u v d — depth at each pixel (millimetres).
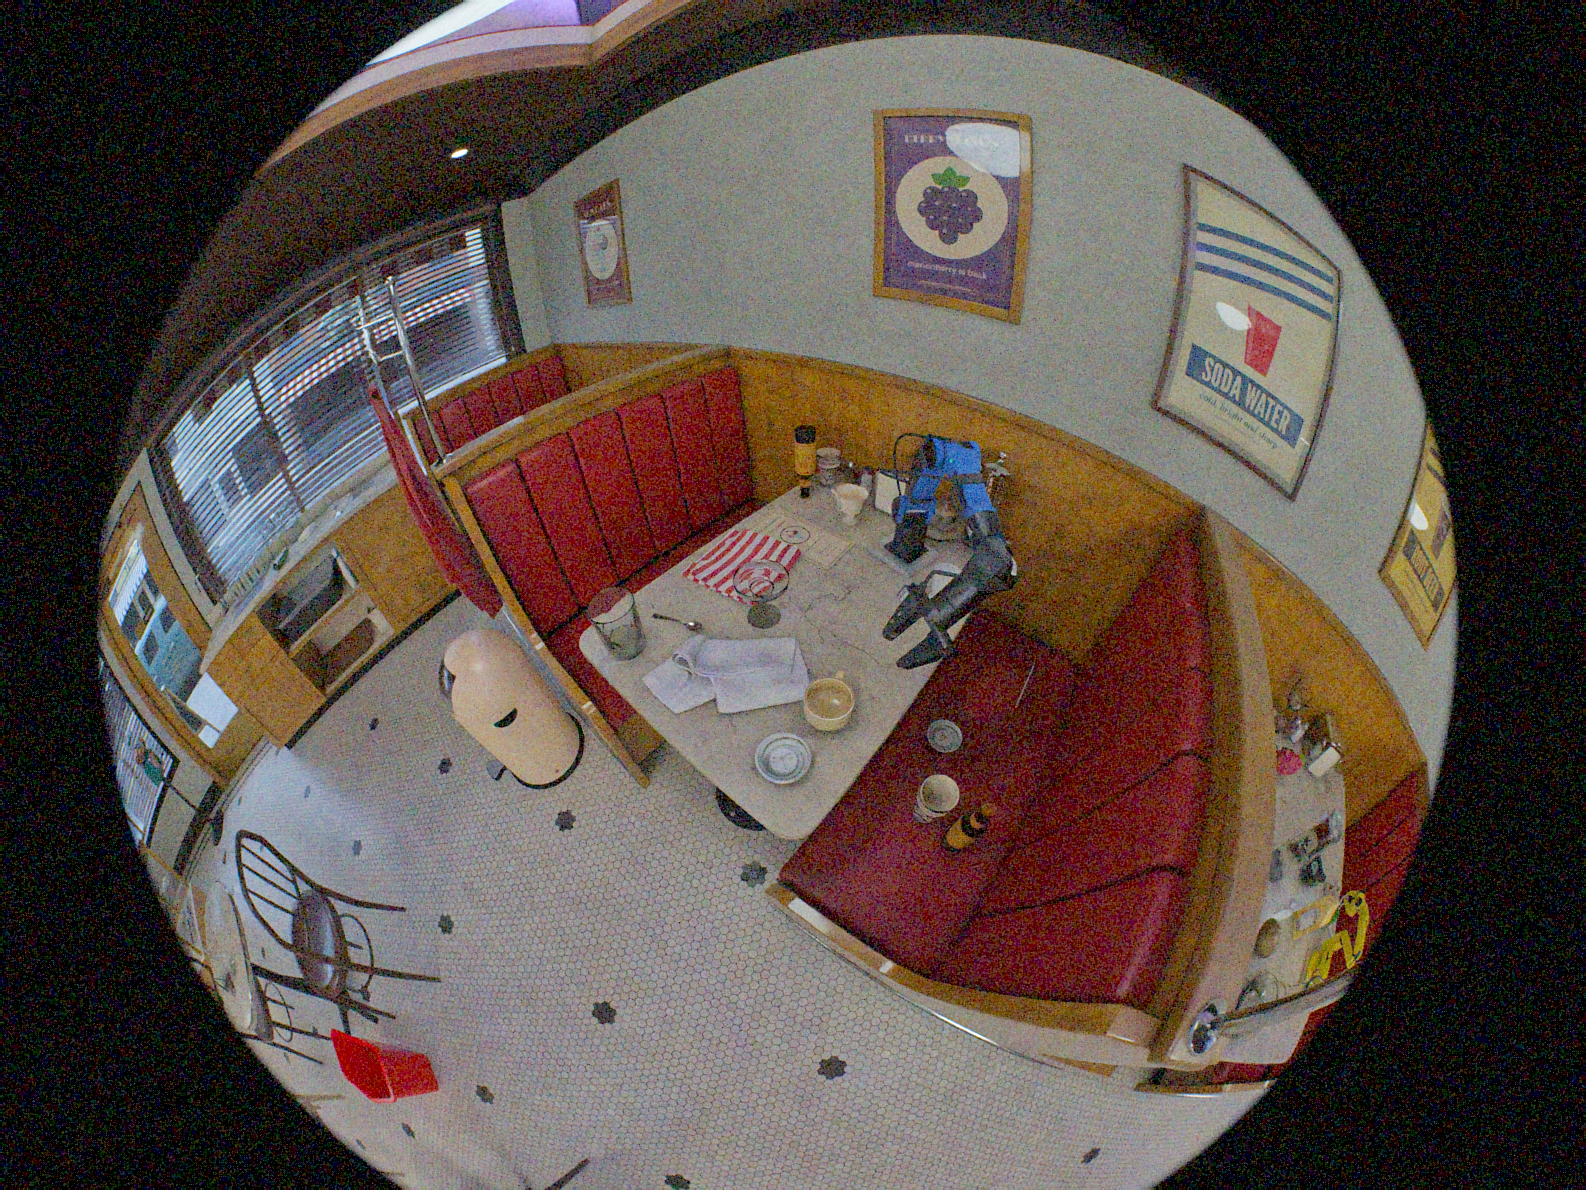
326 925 503
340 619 1768
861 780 981
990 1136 443
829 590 1020
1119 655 829
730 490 1703
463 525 954
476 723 1066
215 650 720
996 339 842
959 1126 511
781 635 929
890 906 761
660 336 1620
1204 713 394
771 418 1505
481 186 1089
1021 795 906
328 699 1554
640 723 1313
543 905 1095
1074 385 774
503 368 2028
